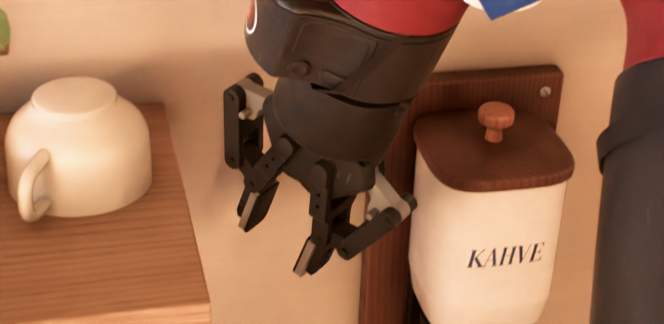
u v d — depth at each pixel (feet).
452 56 3.054
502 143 2.898
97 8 2.779
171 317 2.247
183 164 3.037
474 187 2.771
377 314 3.341
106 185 2.476
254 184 2.503
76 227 2.453
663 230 1.800
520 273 2.937
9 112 2.860
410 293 3.287
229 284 3.255
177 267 2.347
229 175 3.083
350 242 2.412
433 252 2.932
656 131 1.850
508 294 2.962
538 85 3.080
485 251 2.879
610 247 1.867
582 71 3.164
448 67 3.067
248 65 2.939
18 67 2.808
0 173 2.622
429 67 2.114
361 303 3.345
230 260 3.216
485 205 2.810
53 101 2.483
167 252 2.389
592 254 3.490
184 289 2.286
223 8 2.849
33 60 2.808
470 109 3.064
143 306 2.237
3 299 2.239
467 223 2.834
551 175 2.802
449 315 2.978
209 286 3.244
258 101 2.412
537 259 2.931
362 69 2.044
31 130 2.459
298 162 2.395
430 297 2.995
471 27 3.024
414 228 3.061
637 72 1.917
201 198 3.099
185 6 2.825
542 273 2.963
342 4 1.992
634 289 1.805
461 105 3.059
